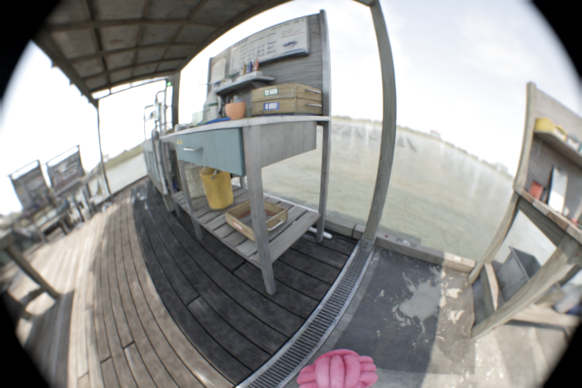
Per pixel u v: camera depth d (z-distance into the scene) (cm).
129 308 47.3
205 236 133.7
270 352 55.0
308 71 82.1
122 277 66.8
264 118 50.2
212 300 80.4
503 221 37.2
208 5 52.8
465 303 48.3
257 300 85.3
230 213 104.9
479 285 52.6
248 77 85.8
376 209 103.7
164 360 29.5
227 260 112.3
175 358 34.6
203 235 134.7
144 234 123.1
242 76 93.4
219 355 47.5
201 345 49.9
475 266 64.7
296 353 56.2
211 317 69.2
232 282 95.5
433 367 22.5
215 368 39.8
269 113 77.4
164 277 85.9
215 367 39.5
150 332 41.6
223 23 104.5
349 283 97.5
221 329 63.5
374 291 87.1
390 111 73.9
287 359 54.9
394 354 43.1
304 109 75.0
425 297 70.9
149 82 193.1
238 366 43.9
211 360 42.9
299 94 68.3
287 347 59.2
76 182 87.5
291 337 65.7
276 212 112.6
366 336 59.7
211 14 72.9
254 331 66.1
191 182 127.6
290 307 82.1
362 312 74.9
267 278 81.6
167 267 95.2
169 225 142.6
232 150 55.2
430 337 42.3
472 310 39.1
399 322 61.8
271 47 82.7
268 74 96.8
